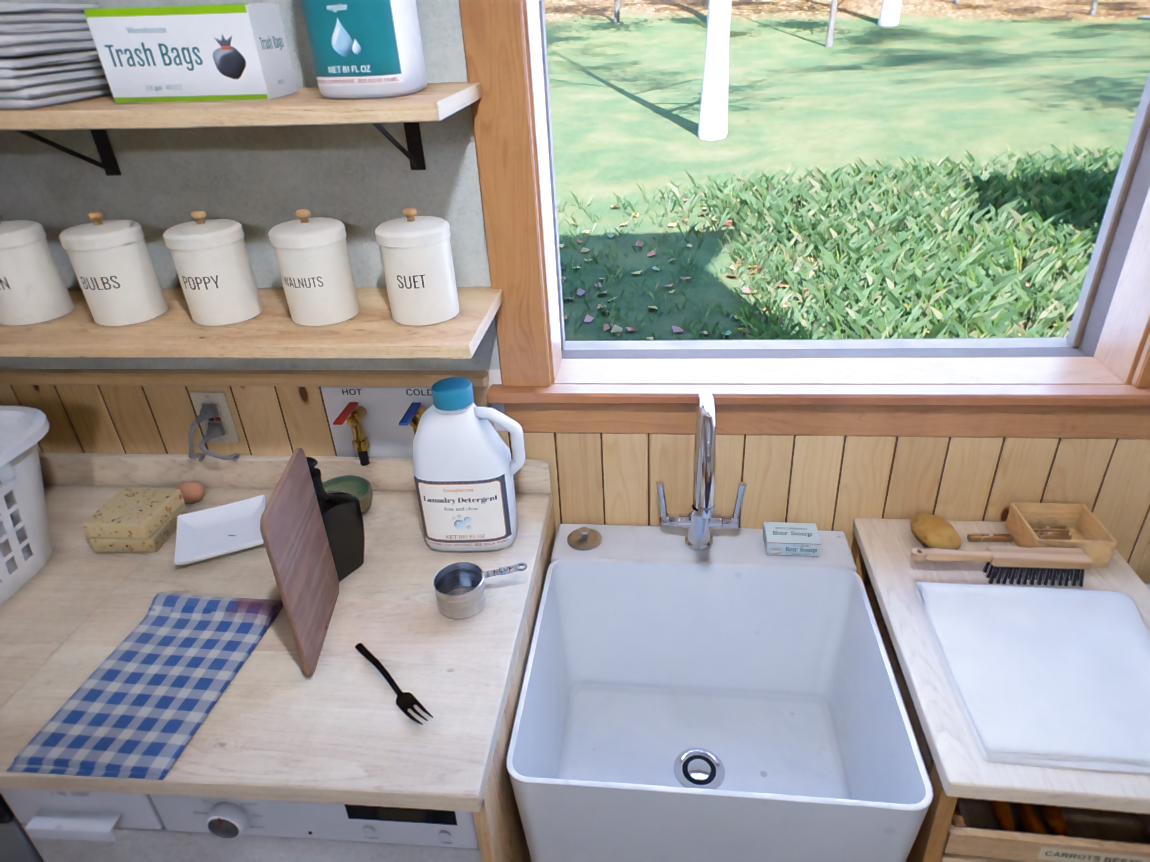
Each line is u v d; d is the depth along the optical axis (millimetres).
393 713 1035
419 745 989
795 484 1438
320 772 963
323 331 1162
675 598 1436
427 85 1128
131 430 1538
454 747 983
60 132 1265
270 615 1200
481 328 1157
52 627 1221
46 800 1077
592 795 1026
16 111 996
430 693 1062
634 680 1538
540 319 1320
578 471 1475
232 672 1110
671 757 1403
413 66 1019
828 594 1394
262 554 1355
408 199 1256
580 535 1473
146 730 1028
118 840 1117
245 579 1297
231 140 1241
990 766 984
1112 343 1325
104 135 1255
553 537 1513
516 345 1349
